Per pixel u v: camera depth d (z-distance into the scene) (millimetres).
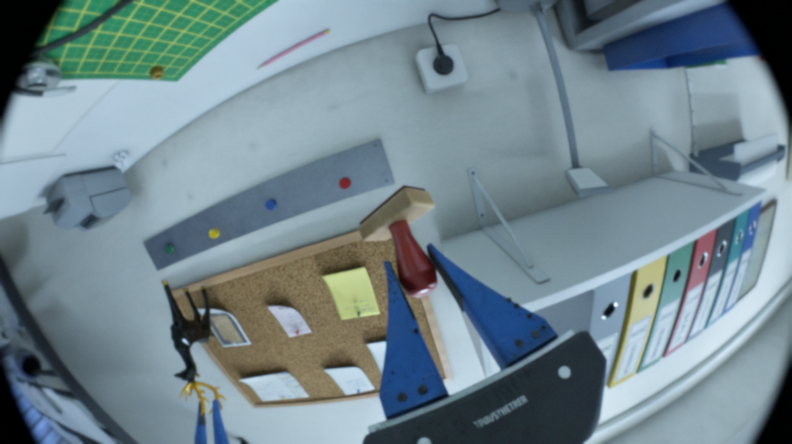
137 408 952
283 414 839
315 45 389
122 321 697
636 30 273
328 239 574
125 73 195
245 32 264
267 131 497
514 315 127
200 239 576
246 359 715
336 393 764
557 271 338
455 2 345
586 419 75
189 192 536
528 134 505
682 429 859
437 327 658
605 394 871
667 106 454
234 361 721
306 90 470
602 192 293
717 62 283
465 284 152
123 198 439
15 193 186
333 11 297
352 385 746
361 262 595
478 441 82
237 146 504
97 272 619
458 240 557
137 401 918
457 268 164
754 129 432
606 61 392
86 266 610
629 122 481
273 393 773
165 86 284
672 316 335
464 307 151
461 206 563
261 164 522
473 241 528
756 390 654
